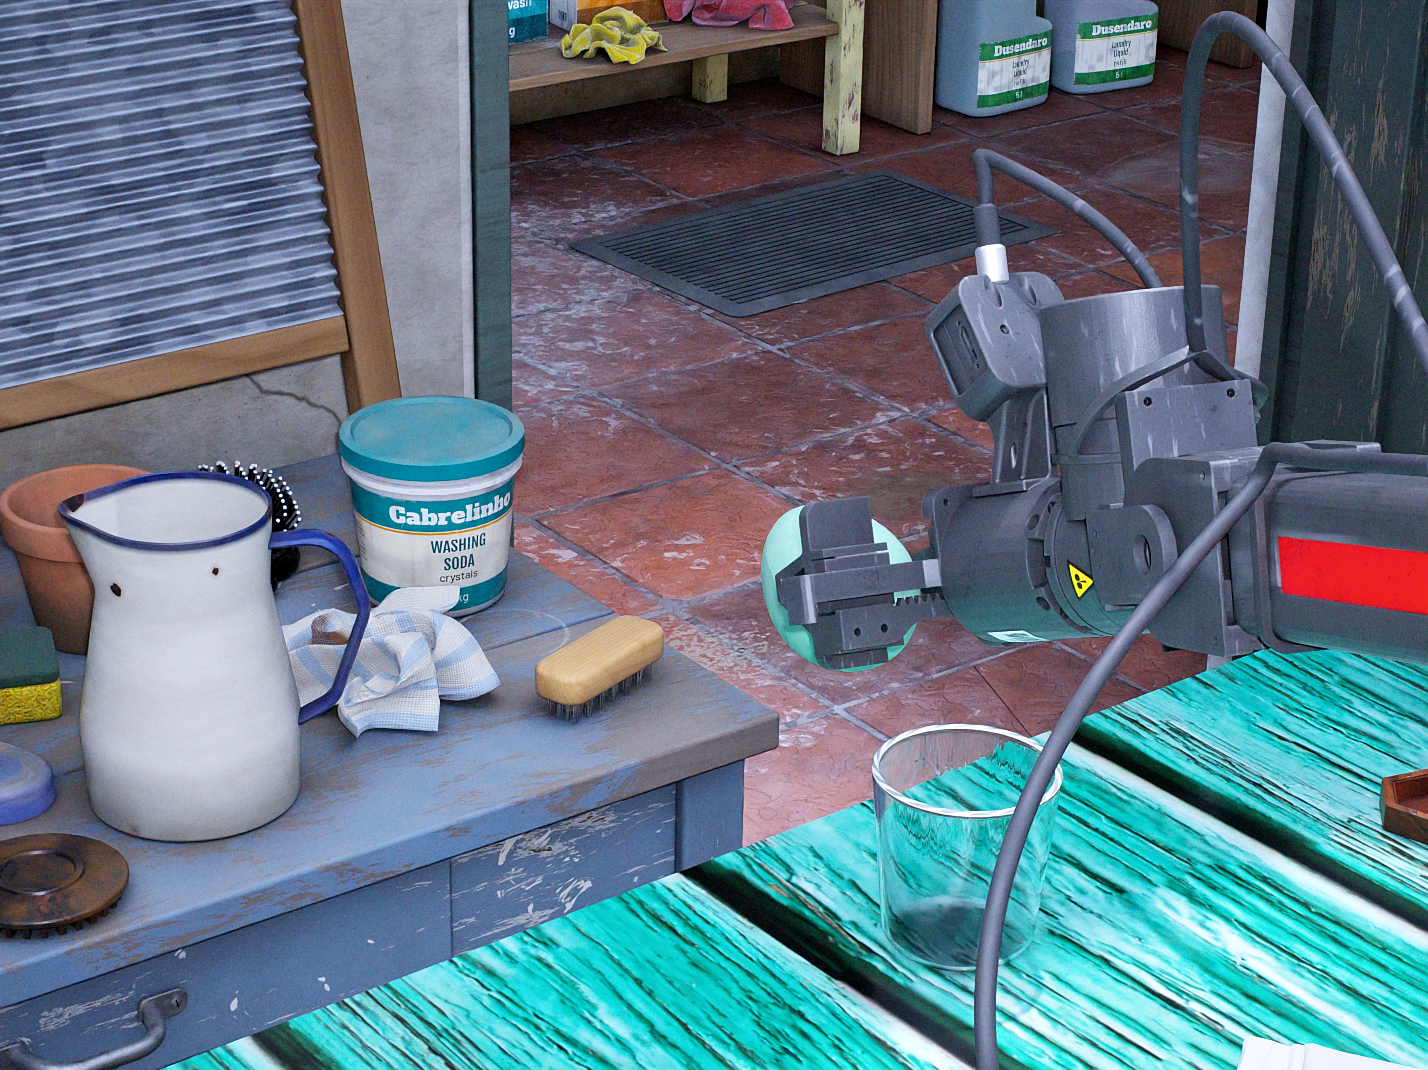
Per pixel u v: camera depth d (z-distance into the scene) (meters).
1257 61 5.550
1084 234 4.628
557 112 5.146
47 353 1.921
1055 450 1.090
